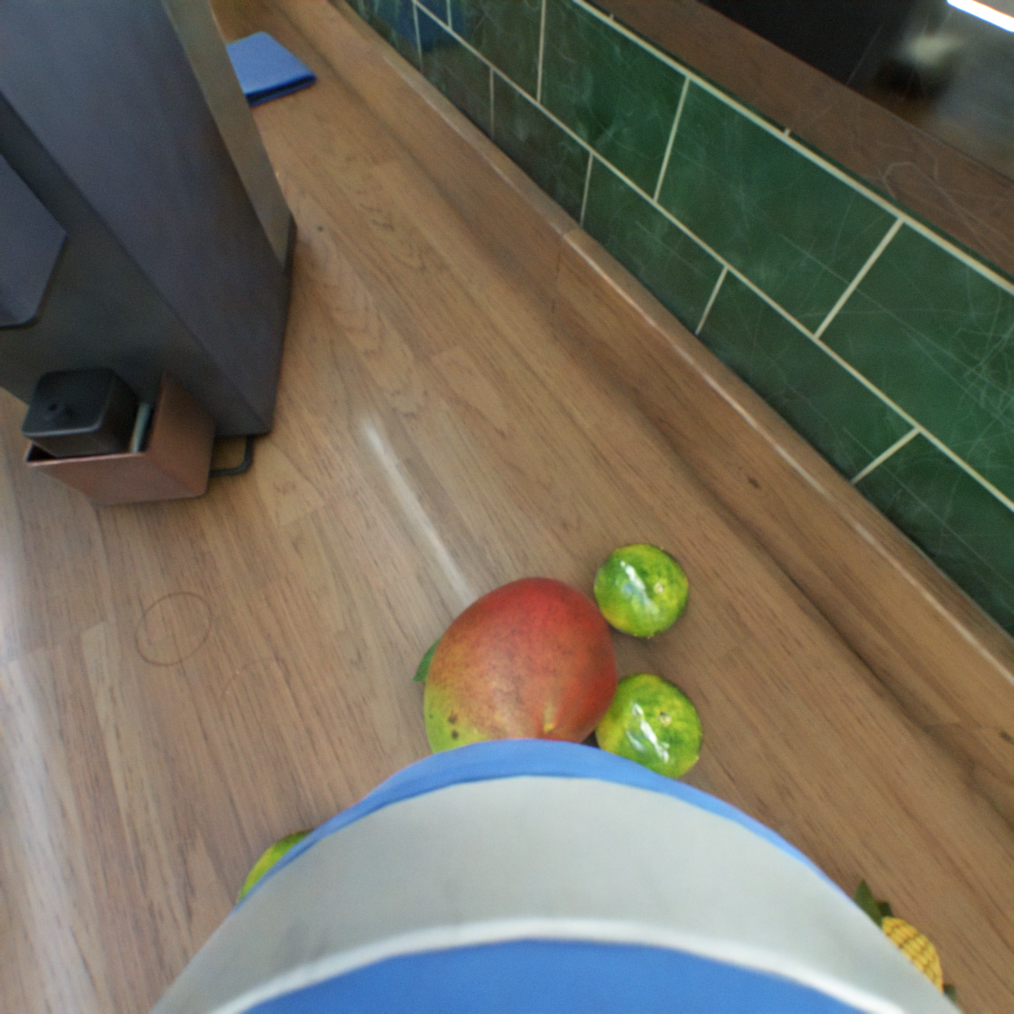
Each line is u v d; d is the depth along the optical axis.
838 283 0.275
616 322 0.430
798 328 0.309
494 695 0.252
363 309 0.527
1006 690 0.280
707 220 0.329
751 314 0.333
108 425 0.316
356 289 0.540
